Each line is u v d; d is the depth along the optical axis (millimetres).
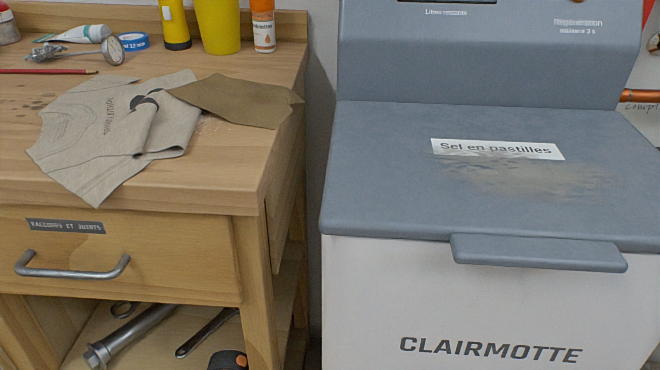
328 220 343
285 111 555
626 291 365
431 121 477
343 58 498
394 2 483
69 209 469
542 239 330
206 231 473
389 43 485
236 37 710
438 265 363
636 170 403
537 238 331
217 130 514
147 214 465
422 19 481
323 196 370
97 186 423
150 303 855
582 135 455
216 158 465
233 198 428
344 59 498
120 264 489
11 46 736
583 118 486
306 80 831
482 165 407
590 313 383
